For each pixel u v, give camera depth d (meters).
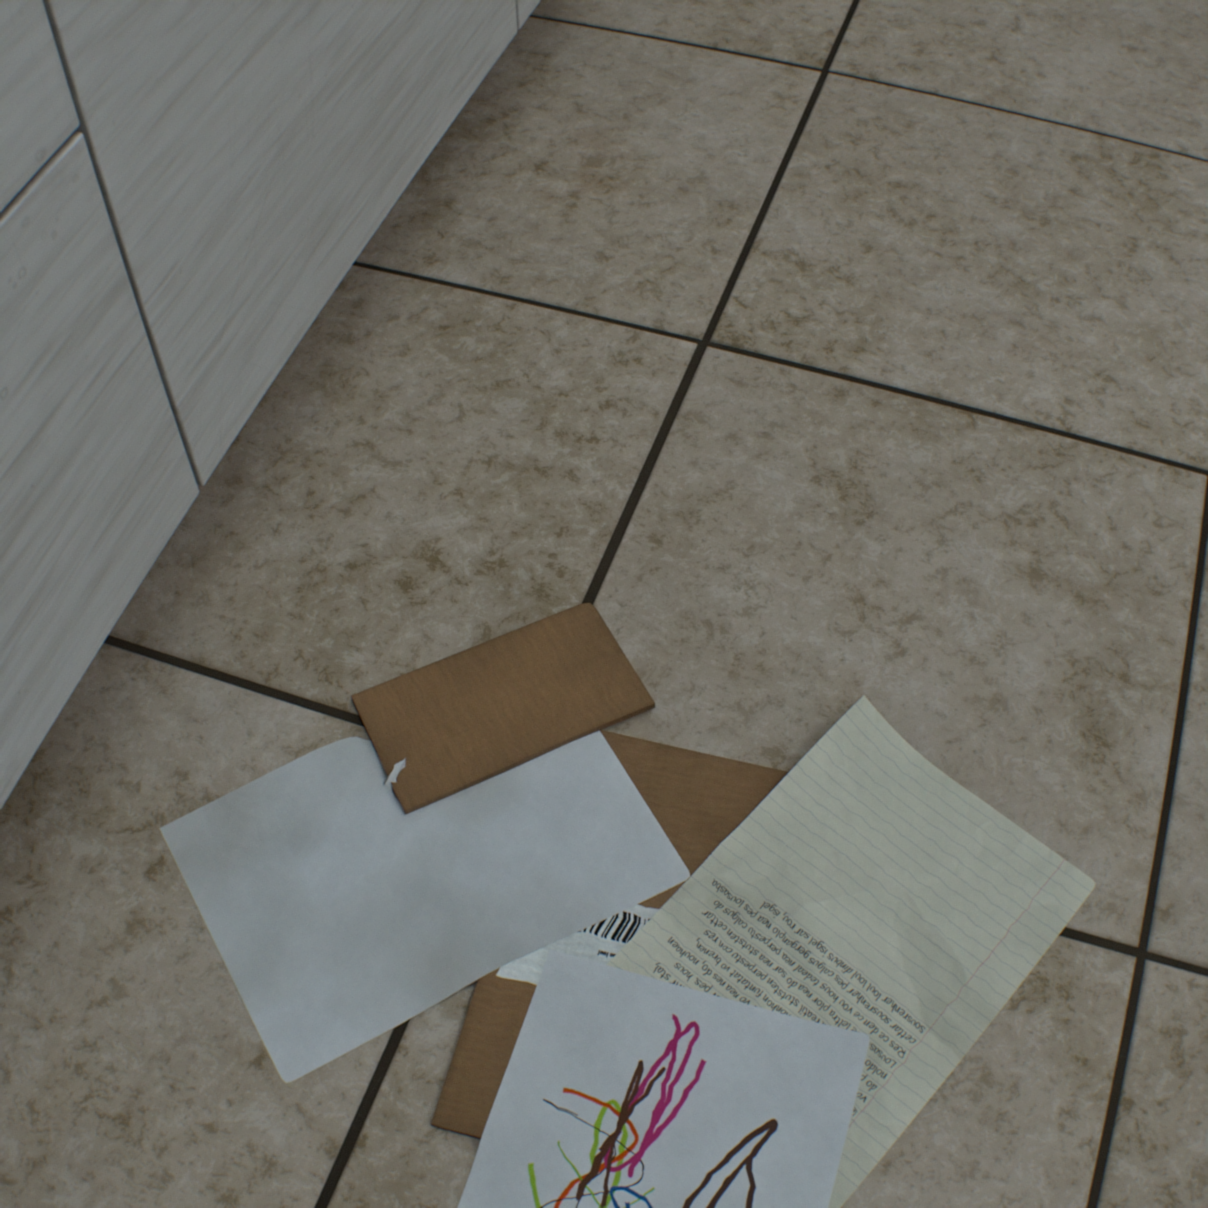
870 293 0.916
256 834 0.703
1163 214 0.964
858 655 0.758
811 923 0.666
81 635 0.626
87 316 0.564
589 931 0.669
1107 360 0.881
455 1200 0.601
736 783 0.712
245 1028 0.646
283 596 0.786
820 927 0.665
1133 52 1.081
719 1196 0.596
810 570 0.790
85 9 0.501
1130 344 0.889
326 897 0.684
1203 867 0.683
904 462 0.834
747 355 0.887
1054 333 0.895
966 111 1.030
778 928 0.667
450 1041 0.643
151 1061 0.637
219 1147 0.614
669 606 0.778
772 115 1.027
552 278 0.927
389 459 0.841
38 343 0.538
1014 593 0.779
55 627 0.604
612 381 0.873
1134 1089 0.621
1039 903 0.675
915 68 1.062
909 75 1.057
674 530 0.808
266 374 0.728
